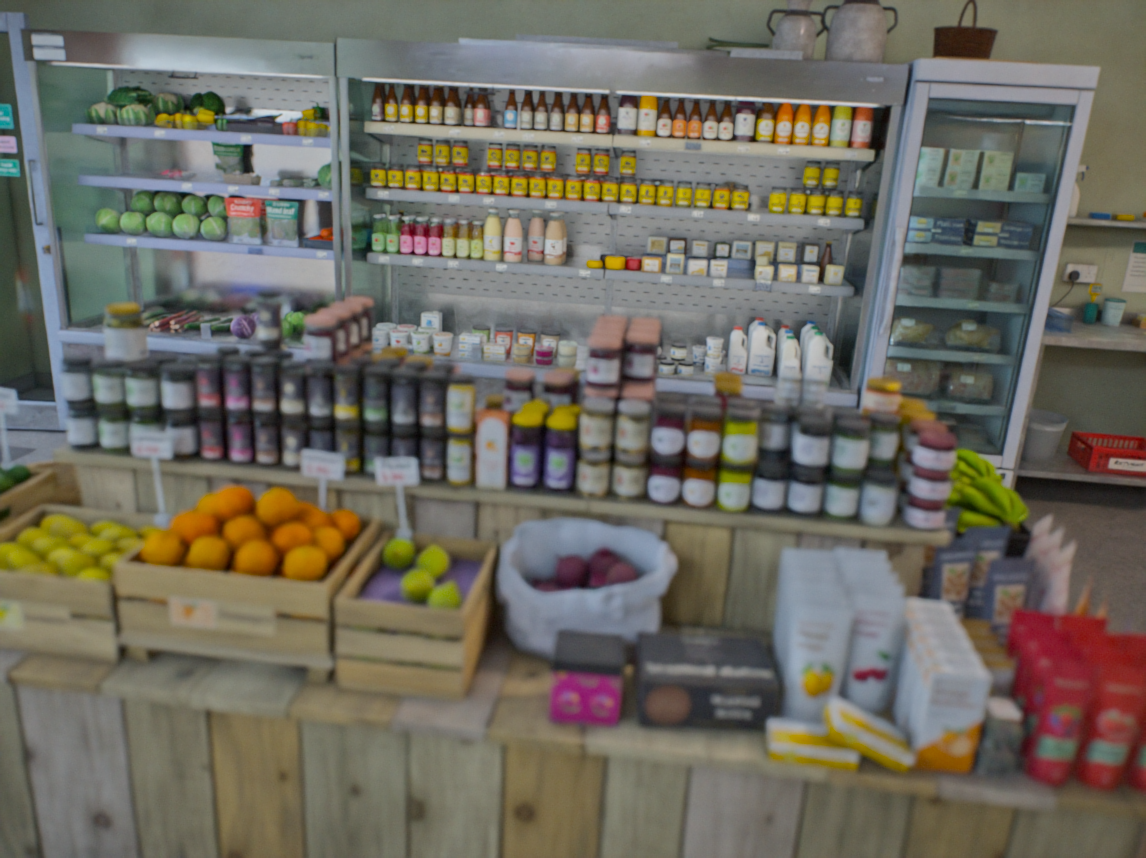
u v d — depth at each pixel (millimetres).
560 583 1929
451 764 1734
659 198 4309
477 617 1813
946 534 1898
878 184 4034
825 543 1967
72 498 2362
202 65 4116
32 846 1926
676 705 1686
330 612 1741
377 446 2004
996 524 2301
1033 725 1647
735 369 4548
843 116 4098
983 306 4035
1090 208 4647
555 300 4911
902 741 1639
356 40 4005
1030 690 1645
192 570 1826
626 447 1930
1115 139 4538
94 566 1859
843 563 1873
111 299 4975
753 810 1686
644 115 4198
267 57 4072
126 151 4931
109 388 2029
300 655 1759
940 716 1593
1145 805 1570
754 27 4575
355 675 1758
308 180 4602
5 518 2124
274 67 4081
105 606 1777
